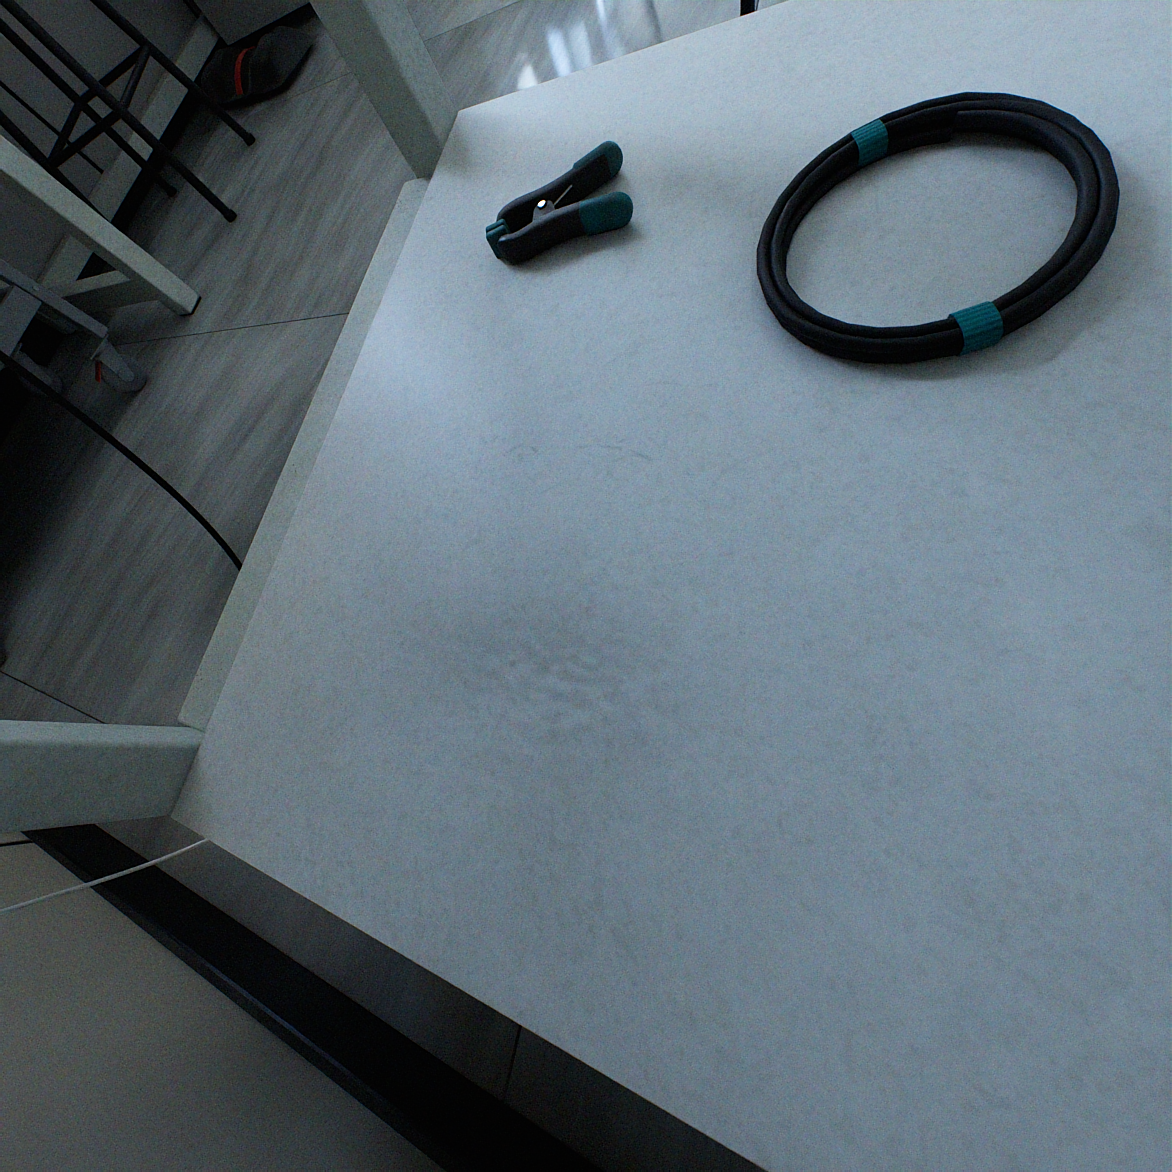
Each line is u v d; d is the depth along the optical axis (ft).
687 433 0.904
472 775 0.851
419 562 1.045
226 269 3.516
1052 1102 0.505
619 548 0.883
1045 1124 0.503
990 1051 0.532
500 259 1.262
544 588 0.914
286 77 4.081
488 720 0.872
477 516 1.026
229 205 3.857
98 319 4.127
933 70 0.954
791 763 0.683
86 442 3.478
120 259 3.090
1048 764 0.586
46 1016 1.253
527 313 1.162
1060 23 0.885
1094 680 0.594
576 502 0.947
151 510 2.876
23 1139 0.975
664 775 0.738
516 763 0.829
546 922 0.735
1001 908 0.563
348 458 1.238
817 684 0.701
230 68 4.428
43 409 3.958
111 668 2.540
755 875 0.658
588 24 2.774
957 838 0.595
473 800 0.836
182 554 2.623
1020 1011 0.533
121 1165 0.973
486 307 1.224
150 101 4.492
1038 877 0.560
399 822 0.874
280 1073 1.262
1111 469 0.653
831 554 0.748
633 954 0.681
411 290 1.364
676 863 0.696
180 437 3.016
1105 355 0.696
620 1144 1.189
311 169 3.513
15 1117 1.009
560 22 2.891
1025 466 0.690
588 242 1.161
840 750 0.666
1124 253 0.728
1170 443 0.638
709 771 0.717
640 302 1.044
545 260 1.197
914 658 0.668
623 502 0.909
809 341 0.854
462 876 0.803
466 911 0.783
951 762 0.620
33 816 0.880
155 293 3.341
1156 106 0.778
